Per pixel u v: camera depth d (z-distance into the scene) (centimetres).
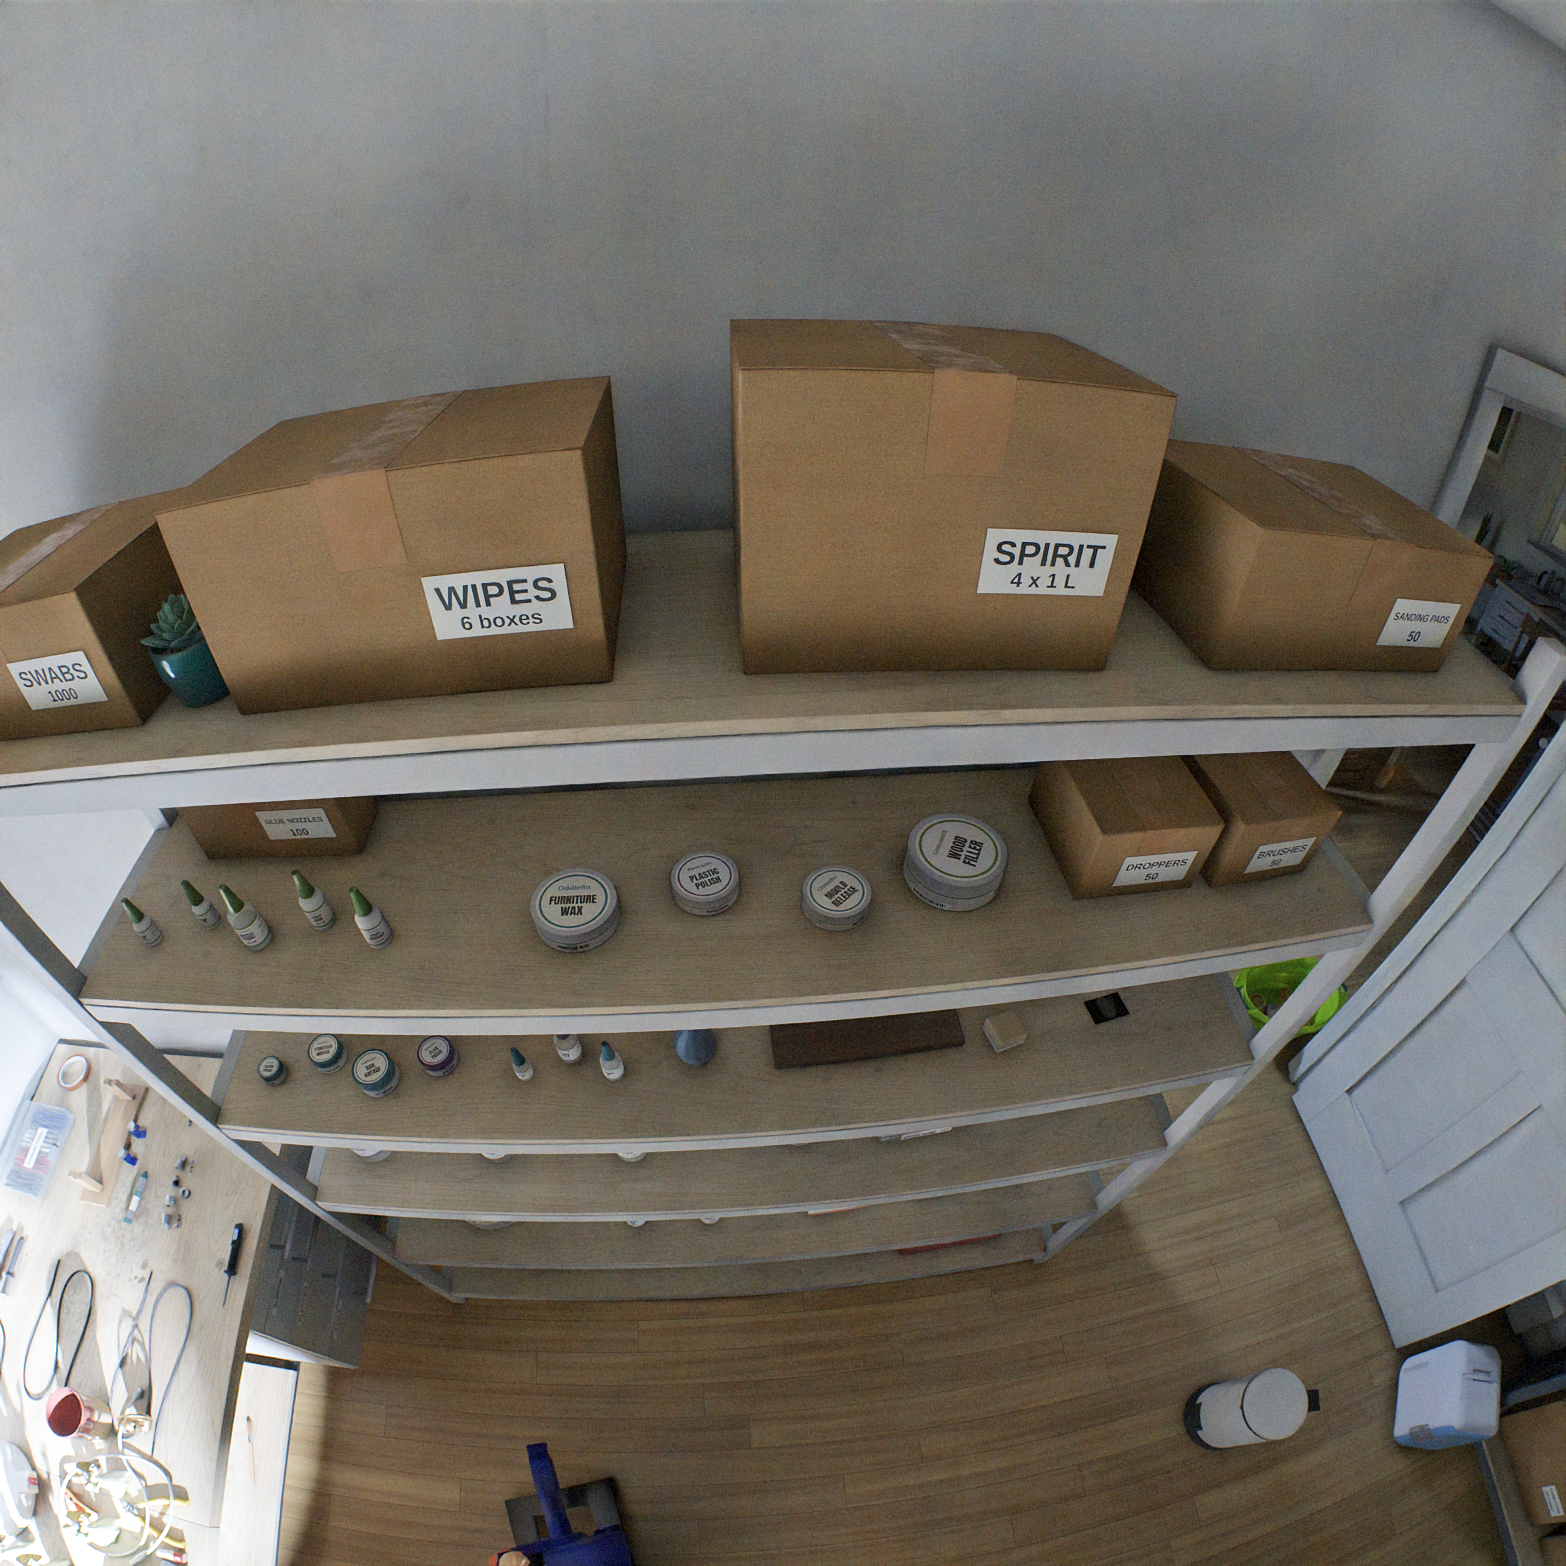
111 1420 75.2
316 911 71.2
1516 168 41.2
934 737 48.6
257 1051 95.1
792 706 47.7
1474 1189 126.1
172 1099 80.0
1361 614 49.0
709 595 58.9
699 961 71.6
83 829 88.6
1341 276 52.8
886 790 89.5
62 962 62.9
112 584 43.3
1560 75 32.7
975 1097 92.9
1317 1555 103.0
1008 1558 117.7
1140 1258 170.1
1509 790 309.3
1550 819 114.0
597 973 70.4
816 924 74.4
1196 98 43.2
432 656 46.9
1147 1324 156.6
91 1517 62.5
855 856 81.7
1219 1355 147.5
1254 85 41.6
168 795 46.5
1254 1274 162.1
